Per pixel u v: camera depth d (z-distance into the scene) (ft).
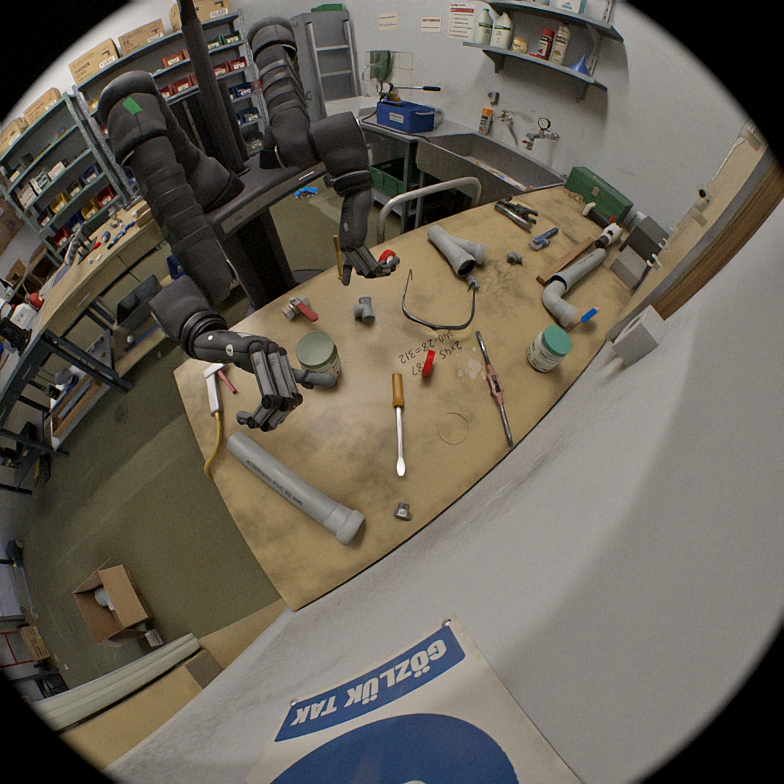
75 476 4.007
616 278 2.368
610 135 2.057
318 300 2.165
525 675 0.205
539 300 2.174
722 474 0.174
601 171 2.704
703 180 1.185
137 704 1.039
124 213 3.100
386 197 5.836
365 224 1.217
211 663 2.758
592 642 0.180
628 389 0.782
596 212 2.655
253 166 2.100
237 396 1.877
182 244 0.870
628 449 0.499
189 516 3.911
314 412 1.829
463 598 0.526
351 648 0.578
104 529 3.648
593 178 2.655
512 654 0.260
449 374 1.915
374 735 0.208
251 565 3.669
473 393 1.863
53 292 2.509
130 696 1.159
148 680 1.565
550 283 2.210
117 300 5.931
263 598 3.472
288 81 0.749
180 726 0.283
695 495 0.207
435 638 0.424
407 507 1.552
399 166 5.897
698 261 0.551
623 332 0.986
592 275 2.349
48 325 2.289
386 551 1.514
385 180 5.476
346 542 1.376
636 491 0.358
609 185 2.651
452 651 0.350
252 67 3.472
